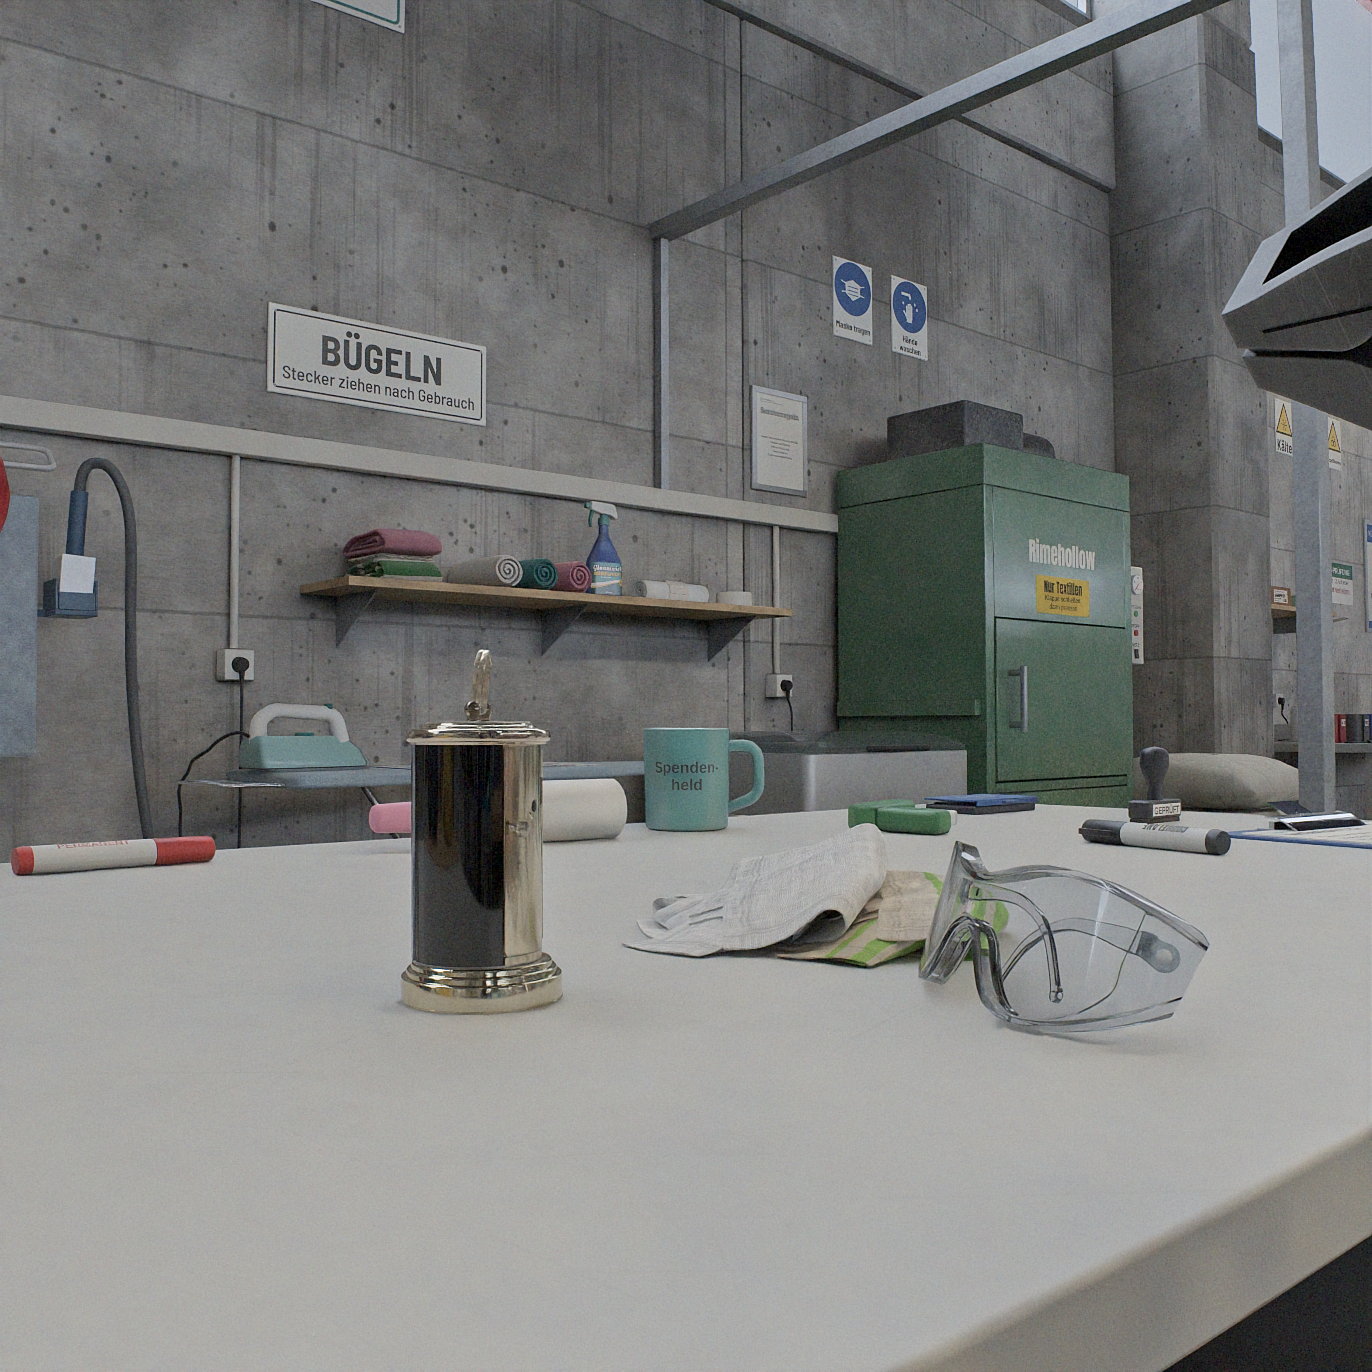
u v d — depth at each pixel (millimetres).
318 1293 225
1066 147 5368
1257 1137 307
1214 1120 321
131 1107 335
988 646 3930
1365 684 7264
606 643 3804
